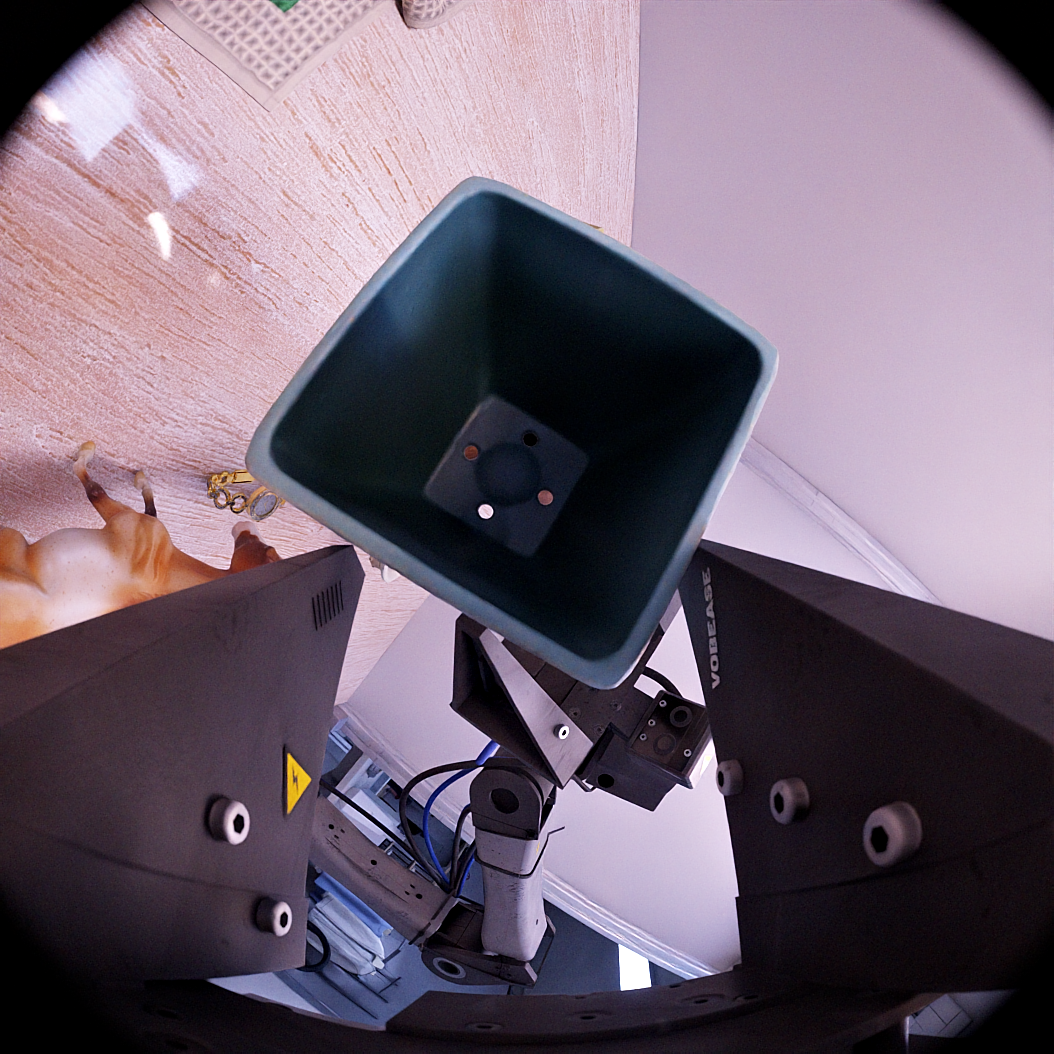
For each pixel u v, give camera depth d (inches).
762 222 16.88
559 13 8.53
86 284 5.43
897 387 18.81
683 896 29.42
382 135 8.77
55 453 6.74
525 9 7.80
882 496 26.78
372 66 6.87
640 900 29.78
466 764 13.06
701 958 27.80
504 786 12.52
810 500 32.61
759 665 2.54
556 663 3.35
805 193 13.89
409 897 15.02
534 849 12.52
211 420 10.68
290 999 64.10
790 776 2.04
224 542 13.89
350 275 11.57
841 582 2.38
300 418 3.50
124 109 3.57
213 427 10.88
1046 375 10.62
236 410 11.27
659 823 31.00
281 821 2.31
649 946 27.41
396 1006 89.60
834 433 25.93
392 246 12.02
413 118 8.98
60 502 7.42
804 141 11.72
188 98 4.47
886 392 19.71
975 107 5.46
